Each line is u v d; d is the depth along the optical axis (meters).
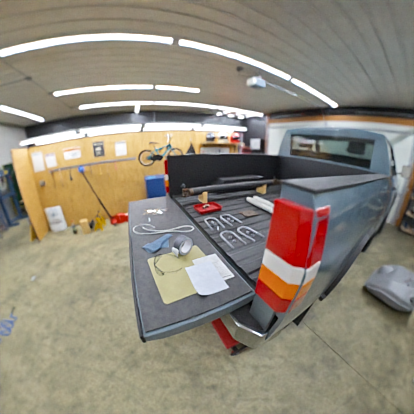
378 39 0.752
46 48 1.001
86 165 2.790
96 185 3.030
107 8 0.786
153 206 1.666
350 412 0.400
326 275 0.572
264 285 0.562
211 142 3.479
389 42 0.698
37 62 1.168
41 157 2.280
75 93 2.730
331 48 1.302
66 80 2.036
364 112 2.938
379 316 1.013
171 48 1.795
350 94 2.548
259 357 0.975
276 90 3.454
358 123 3.215
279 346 1.038
